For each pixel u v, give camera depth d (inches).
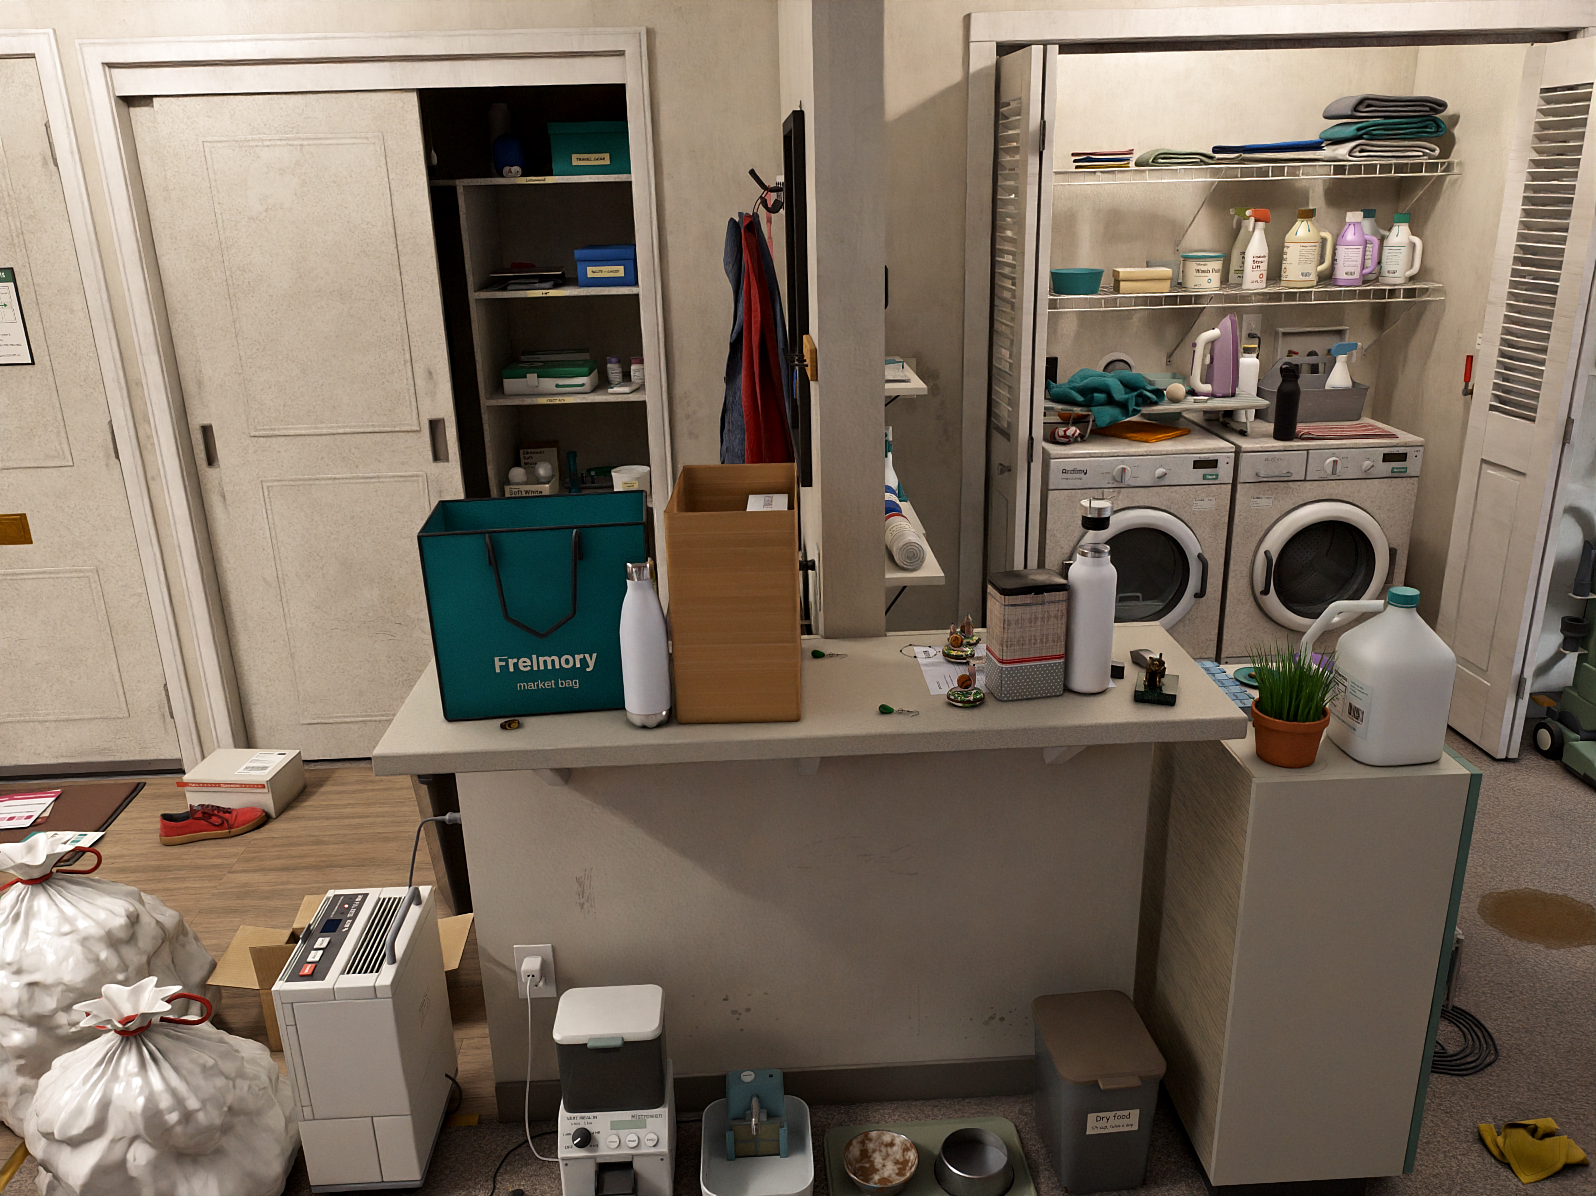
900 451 140.07
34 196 127.26
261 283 132.20
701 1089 92.22
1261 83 167.75
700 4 124.11
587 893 86.82
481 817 84.50
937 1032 92.06
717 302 133.76
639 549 71.87
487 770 70.83
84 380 133.54
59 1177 77.76
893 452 140.07
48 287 130.24
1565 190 127.98
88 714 146.12
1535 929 111.97
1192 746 82.89
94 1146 77.48
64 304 130.87
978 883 87.99
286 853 130.74
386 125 127.64
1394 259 164.31
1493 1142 87.18
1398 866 74.77
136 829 136.54
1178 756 85.73
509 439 161.15
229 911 120.46
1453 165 160.20
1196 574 157.84
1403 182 172.38
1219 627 164.08
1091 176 170.72
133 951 94.08
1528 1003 102.29
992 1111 92.13
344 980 79.81
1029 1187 84.97
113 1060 79.73
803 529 112.14
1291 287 163.84
